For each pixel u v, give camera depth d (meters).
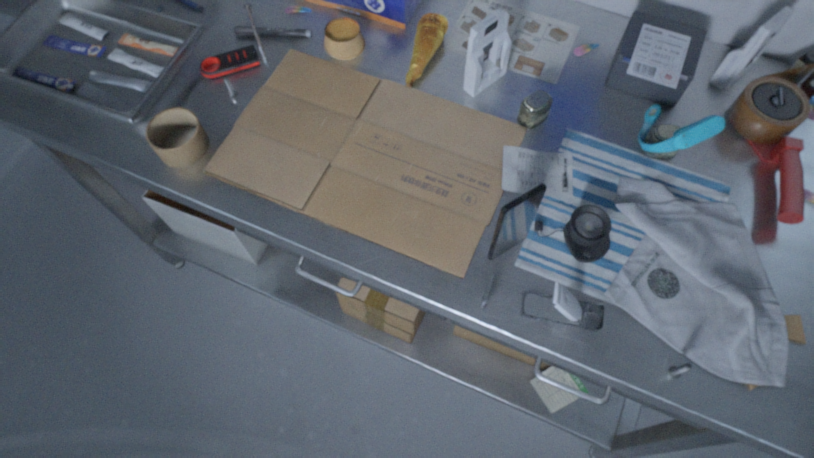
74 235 1.701
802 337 0.716
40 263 1.660
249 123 0.885
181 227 1.397
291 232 0.804
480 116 0.883
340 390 1.476
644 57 0.844
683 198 0.816
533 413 1.251
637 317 0.734
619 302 0.743
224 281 1.623
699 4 0.914
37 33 0.981
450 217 0.802
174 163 0.848
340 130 0.876
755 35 0.804
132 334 1.555
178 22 0.944
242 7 1.016
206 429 1.436
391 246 0.782
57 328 1.567
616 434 1.228
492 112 0.895
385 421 1.438
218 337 1.547
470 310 0.745
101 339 1.550
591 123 0.882
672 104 0.886
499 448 1.403
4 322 1.578
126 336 1.553
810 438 0.665
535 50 0.954
